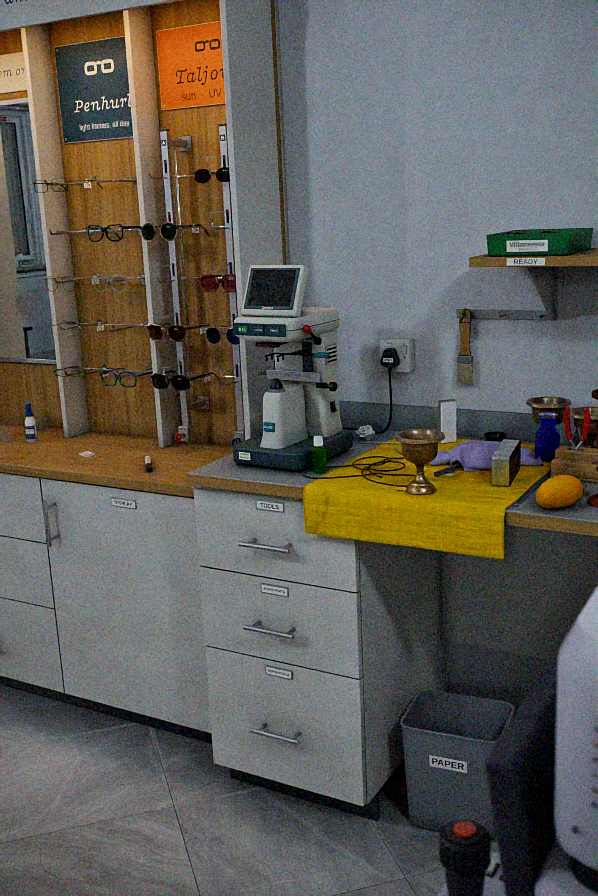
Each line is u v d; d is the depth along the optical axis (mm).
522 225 2378
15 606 2969
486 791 2274
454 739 2267
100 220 2961
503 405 2511
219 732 2510
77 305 3087
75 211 3001
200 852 2330
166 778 2640
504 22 2286
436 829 2361
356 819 2427
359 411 2704
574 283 2349
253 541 2292
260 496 2268
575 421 2218
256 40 2478
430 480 2177
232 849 2336
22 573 2918
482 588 2610
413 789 2355
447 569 2648
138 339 2998
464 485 2128
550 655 2558
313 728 2354
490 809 2289
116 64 2794
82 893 2209
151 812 2493
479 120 2369
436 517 2020
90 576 2778
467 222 2443
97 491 2686
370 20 2443
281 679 2367
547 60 2259
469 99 2368
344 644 2250
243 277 2518
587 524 1874
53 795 2585
